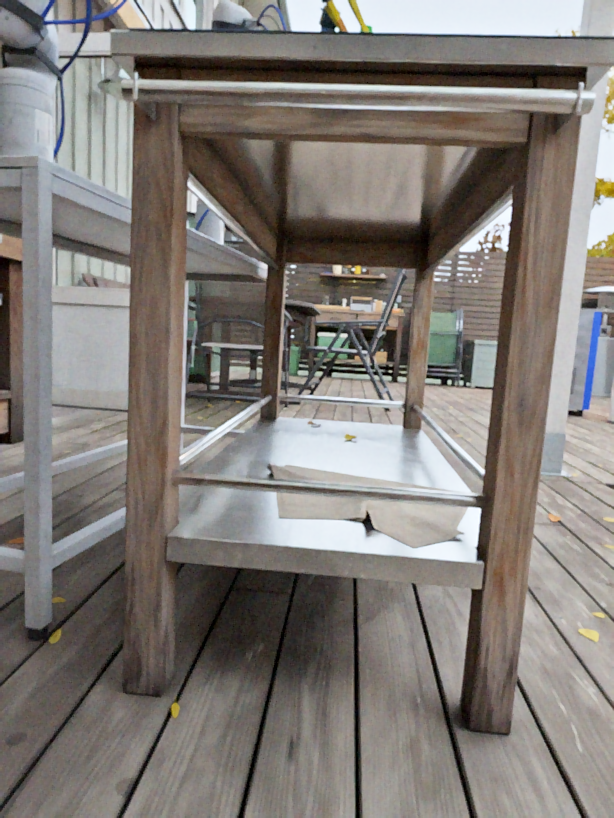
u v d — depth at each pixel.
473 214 1.063
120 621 0.953
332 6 1.219
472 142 0.649
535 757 0.690
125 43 0.638
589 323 4.373
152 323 0.697
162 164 0.671
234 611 1.011
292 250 1.769
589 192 2.175
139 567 0.739
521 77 0.631
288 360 5.431
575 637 0.990
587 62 0.601
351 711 0.756
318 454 1.299
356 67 0.636
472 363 7.021
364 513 0.846
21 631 0.904
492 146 0.658
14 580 1.081
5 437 2.266
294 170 1.041
